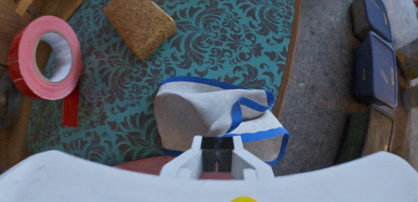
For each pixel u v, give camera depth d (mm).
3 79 222
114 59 210
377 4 815
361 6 911
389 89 663
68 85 185
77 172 51
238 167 79
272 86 179
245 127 126
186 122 179
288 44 187
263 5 204
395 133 777
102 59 213
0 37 198
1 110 217
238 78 185
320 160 892
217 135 101
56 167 51
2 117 212
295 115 994
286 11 198
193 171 81
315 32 1105
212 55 195
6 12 192
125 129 186
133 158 177
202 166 89
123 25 186
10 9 201
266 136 125
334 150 889
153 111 188
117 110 193
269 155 161
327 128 937
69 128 196
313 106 988
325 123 947
